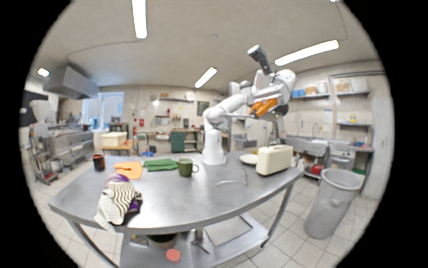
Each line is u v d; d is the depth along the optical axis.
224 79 3.595
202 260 0.409
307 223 0.602
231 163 0.756
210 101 5.010
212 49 1.924
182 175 0.533
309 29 0.724
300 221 0.748
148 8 0.728
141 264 0.268
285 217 0.918
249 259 0.477
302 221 0.733
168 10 0.854
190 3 0.778
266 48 1.627
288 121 2.723
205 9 0.897
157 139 4.244
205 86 4.437
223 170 0.635
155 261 0.334
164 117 4.302
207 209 0.302
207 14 0.995
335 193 0.416
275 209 1.128
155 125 4.183
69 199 0.130
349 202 0.262
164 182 0.458
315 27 0.614
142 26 0.994
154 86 4.039
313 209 0.623
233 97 0.793
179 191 0.400
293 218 0.848
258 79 0.326
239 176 0.547
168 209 0.285
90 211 0.152
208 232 0.699
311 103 1.995
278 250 0.482
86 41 0.753
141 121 3.890
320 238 0.337
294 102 2.489
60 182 0.688
